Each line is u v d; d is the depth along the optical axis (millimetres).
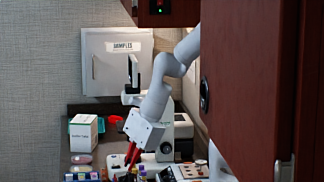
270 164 755
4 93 3302
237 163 909
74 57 3309
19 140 3372
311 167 731
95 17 3276
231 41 920
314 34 693
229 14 926
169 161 2562
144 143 2065
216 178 1943
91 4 3258
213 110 1054
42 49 3276
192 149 2761
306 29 691
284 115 730
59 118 3374
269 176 761
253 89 816
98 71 3230
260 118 789
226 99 962
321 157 729
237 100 897
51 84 3326
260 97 786
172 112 2514
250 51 824
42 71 3303
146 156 2625
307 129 719
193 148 2764
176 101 3422
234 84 911
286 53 713
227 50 945
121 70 3246
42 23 3246
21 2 3207
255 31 798
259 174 802
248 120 844
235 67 902
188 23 2433
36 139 3383
